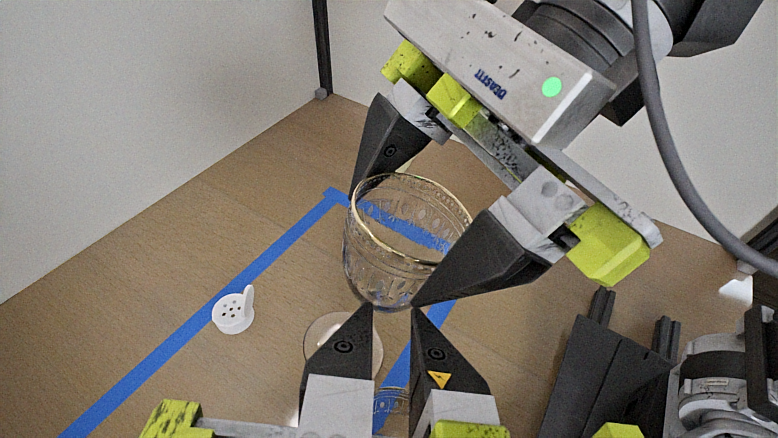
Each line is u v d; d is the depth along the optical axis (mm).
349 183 641
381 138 209
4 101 392
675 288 522
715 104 474
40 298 479
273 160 674
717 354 273
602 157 594
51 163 452
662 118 101
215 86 597
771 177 489
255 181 636
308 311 479
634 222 130
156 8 476
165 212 583
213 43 563
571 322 482
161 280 502
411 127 210
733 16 141
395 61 219
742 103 459
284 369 430
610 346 434
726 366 263
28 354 431
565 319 484
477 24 125
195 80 564
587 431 366
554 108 109
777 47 413
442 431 111
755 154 483
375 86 757
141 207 579
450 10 133
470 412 128
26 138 421
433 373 150
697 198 99
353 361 150
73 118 451
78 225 510
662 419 323
